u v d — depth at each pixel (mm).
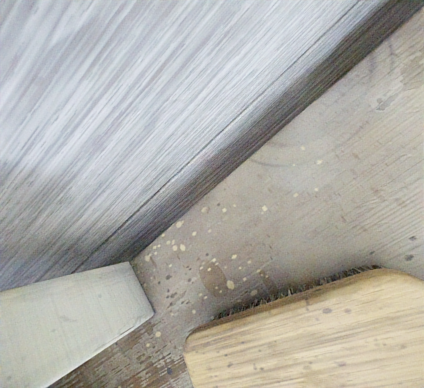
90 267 272
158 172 189
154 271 225
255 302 177
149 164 172
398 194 149
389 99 155
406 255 145
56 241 185
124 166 157
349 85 166
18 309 136
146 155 161
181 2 93
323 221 166
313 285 159
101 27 84
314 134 173
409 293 108
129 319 191
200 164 220
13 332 128
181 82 126
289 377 126
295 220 174
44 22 74
